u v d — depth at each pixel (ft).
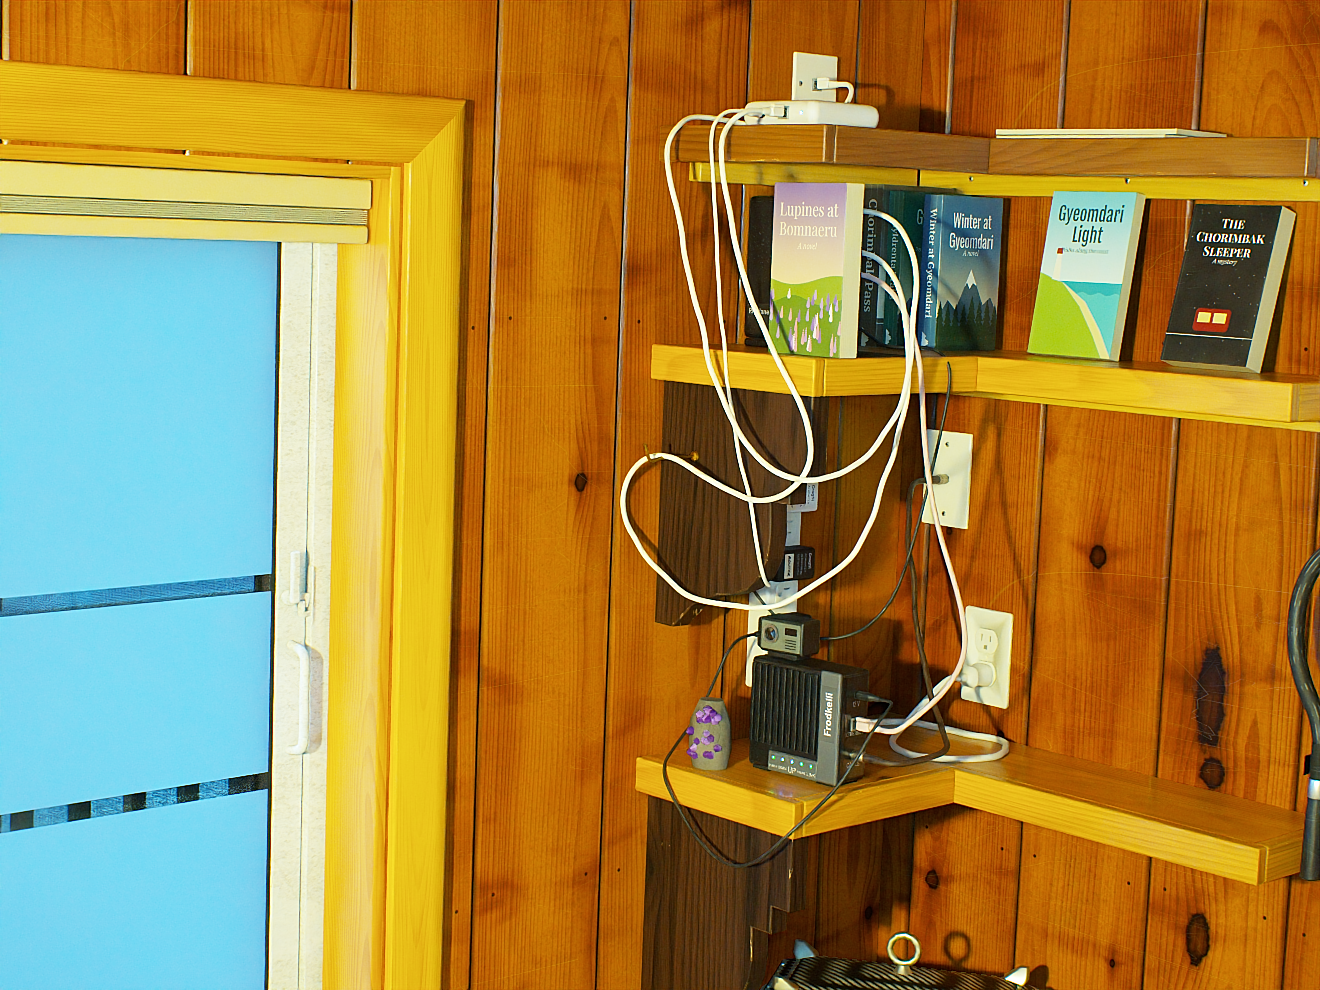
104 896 7.037
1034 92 8.321
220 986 7.375
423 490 7.226
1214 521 7.842
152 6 6.418
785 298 7.585
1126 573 8.129
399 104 6.982
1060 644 8.368
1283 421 7.002
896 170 8.585
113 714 6.986
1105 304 7.902
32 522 6.723
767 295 7.984
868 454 7.454
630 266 7.788
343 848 7.445
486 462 7.465
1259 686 7.742
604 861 8.032
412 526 7.219
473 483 7.423
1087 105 8.148
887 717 8.907
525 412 7.541
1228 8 7.691
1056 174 7.605
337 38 6.858
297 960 7.559
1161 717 8.050
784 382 7.419
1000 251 8.478
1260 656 7.733
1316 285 7.497
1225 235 7.603
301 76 6.785
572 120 7.537
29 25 6.168
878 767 8.059
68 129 6.241
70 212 6.411
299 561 7.311
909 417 8.858
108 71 6.299
